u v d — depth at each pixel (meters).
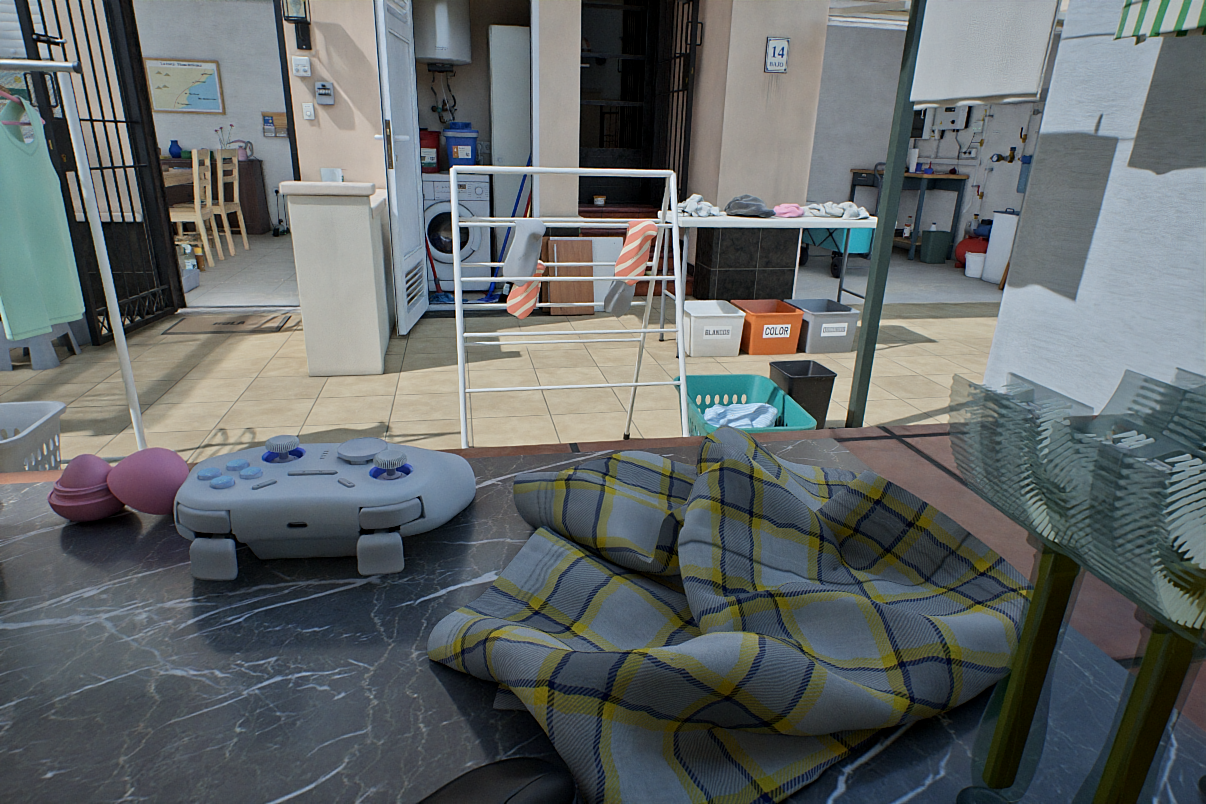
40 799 0.232
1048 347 2.135
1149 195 1.815
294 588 0.344
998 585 0.327
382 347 3.484
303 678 0.287
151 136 4.267
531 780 0.207
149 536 0.384
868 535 0.363
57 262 2.017
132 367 3.453
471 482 0.416
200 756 0.250
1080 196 2.013
